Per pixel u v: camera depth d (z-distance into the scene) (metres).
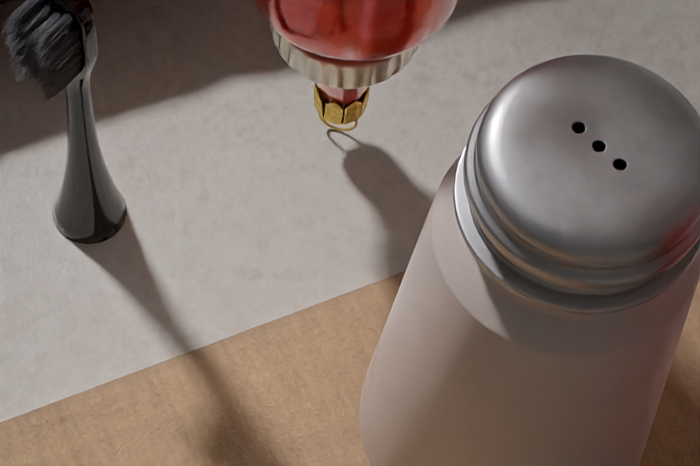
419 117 0.439
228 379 0.407
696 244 0.316
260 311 0.419
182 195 0.429
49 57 0.354
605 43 0.448
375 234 0.427
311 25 0.368
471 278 0.323
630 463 0.375
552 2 0.452
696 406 0.409
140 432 0.402
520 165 0.303
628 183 0.302
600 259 0.299
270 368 0.409
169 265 0.422
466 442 0.354
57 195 0.420
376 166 0.434
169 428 0.402
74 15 0.352
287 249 0.425
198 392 0.406
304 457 0.401
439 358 0.340
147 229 0.425
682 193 0.302
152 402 0.405
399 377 0.361
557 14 0.451
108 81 0.440
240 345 0.410
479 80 0.443
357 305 0.415
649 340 0.323
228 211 0.428
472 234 0.315
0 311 0.416
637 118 0.307
